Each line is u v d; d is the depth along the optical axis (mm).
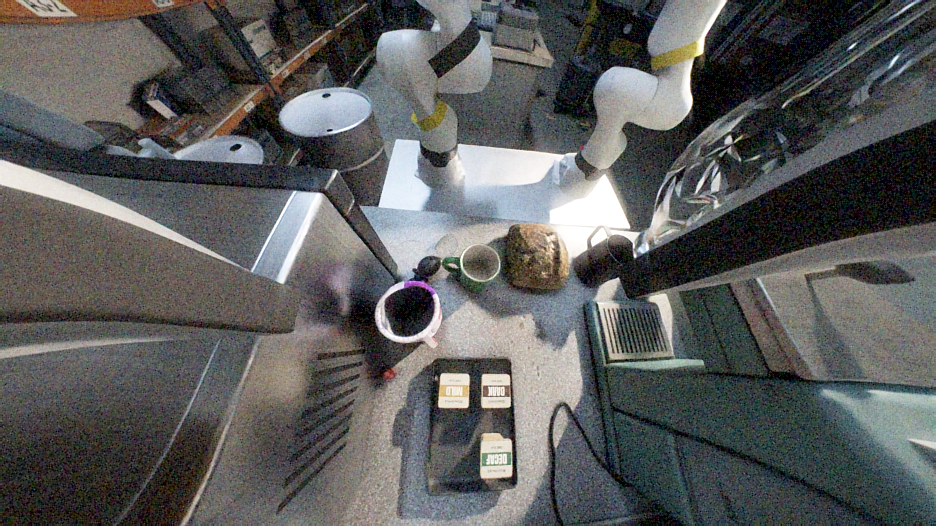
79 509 73
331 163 999
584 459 314
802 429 130
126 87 871
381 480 275
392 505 262
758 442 149
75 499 73
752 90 2450
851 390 129
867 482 113
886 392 132
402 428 310
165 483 77
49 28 733
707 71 2329
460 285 436
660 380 249
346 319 218
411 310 393
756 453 149
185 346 101
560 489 292
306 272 150
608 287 476
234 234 137
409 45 346
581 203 726
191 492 77
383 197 630
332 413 192
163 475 77
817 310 159
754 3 1762
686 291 235
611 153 561
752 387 159
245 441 99
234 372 100
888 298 216
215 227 137
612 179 2101
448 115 487
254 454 104
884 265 142
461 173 706
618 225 700
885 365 140
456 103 1320
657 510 283
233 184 160
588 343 409
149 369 94
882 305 172
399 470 284
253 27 1202
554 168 785
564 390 364
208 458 82
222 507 86
